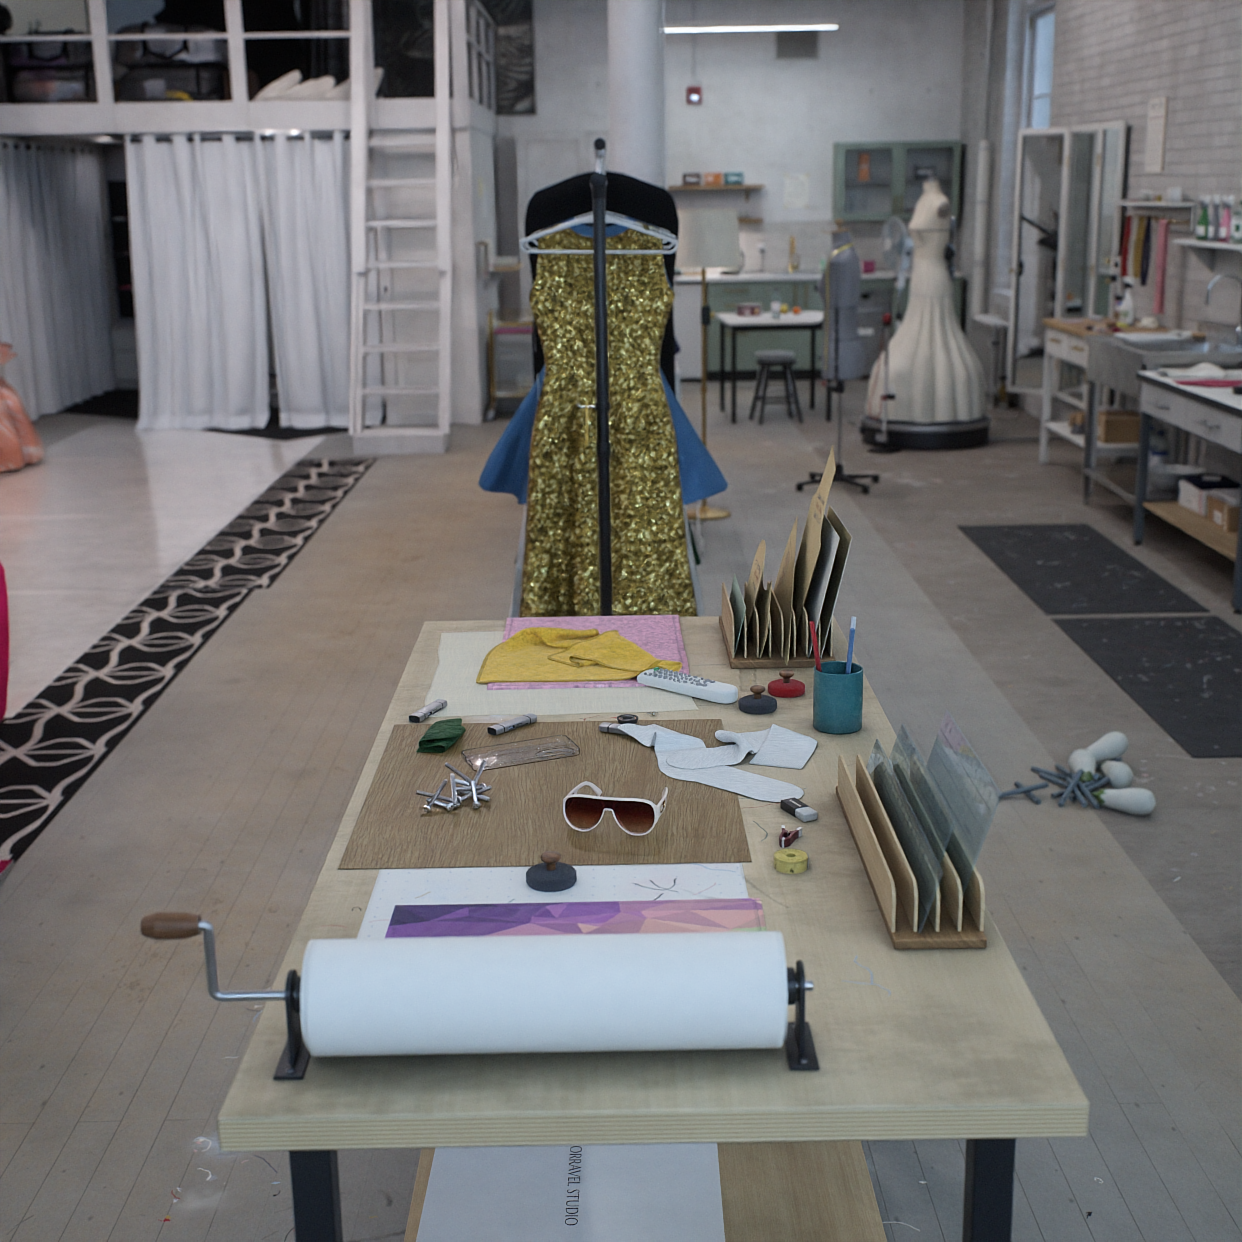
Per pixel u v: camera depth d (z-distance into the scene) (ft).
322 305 40.508
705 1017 5.180
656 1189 7.815
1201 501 25.134
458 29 38.397
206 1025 11.740
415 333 40.470
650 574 16.132
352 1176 9.922
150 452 37.347
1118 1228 9.320
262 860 14.597
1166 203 29.560
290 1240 9.334
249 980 12.393
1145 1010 11.729
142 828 15.379
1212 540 23.371
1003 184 43.749
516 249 49.550
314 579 25.025
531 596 16.167
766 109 48.576
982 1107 5.051
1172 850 14.483
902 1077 5.207
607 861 6.887
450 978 5.187
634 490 15.927
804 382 48.239
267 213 39.565
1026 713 18.227
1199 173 29.159
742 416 41.524
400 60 48.075
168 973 12.528
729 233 27.698
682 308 48.058
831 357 30.769
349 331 40.363
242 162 39.550
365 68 38.603
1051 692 18.951
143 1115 10.618
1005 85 43.160
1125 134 32.863
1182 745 17.079
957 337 35.956
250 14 40.613
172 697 19.328
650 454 15.883
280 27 40.810
